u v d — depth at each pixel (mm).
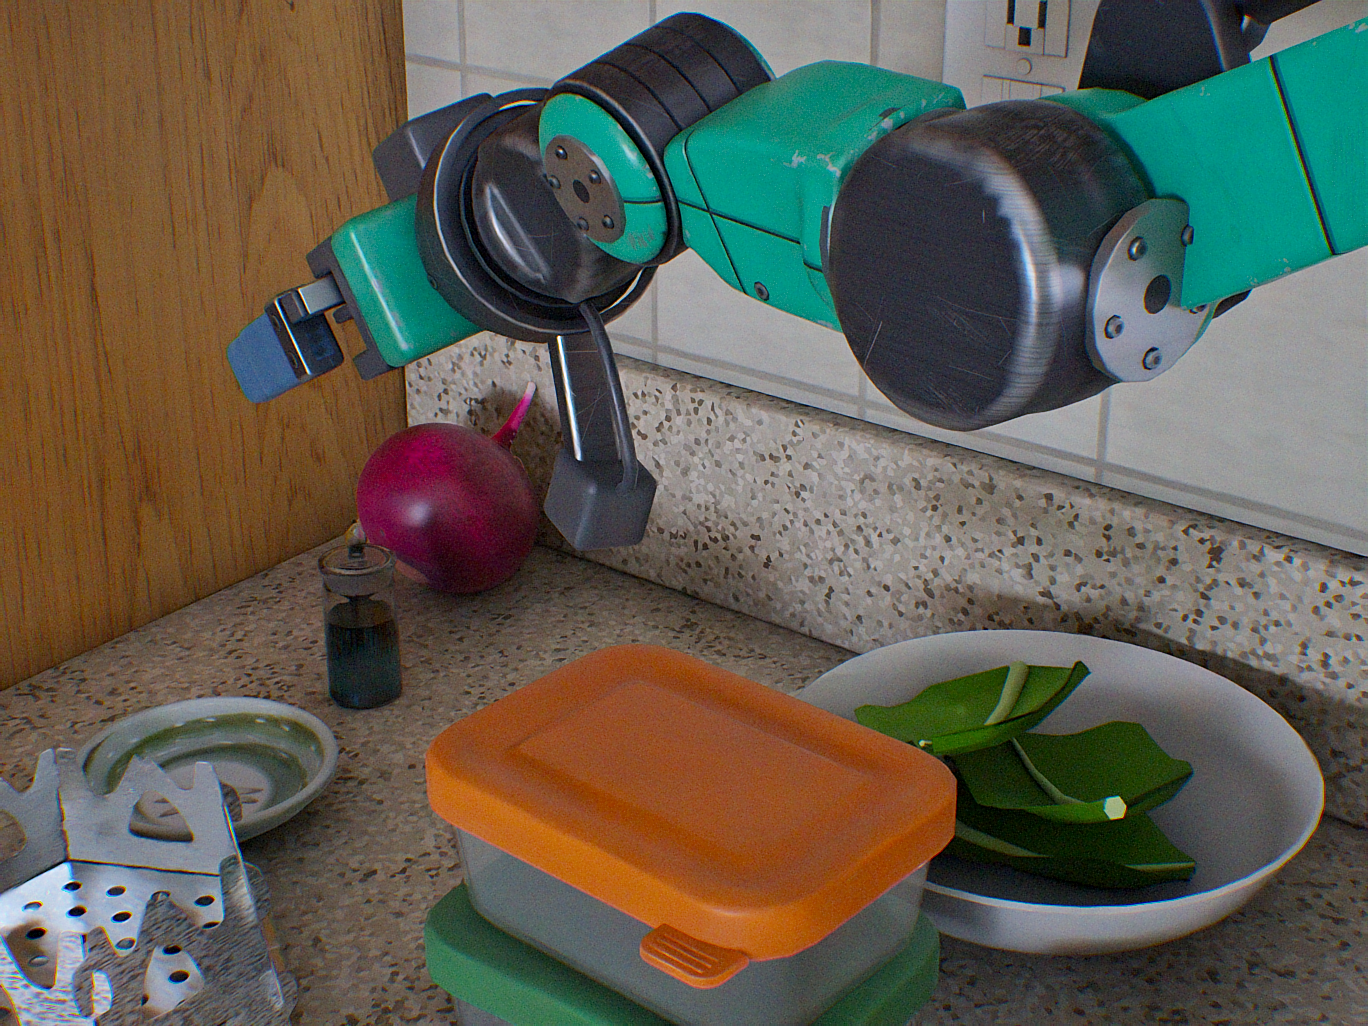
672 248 425
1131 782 733
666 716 635
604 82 416
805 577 906
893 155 348
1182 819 755
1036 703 760
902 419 865
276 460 971
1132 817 753
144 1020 628
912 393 359
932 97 378
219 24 884
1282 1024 676
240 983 654
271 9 904
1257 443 770
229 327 929
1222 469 782
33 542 873
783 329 888
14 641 878
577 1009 596
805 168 374
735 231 403
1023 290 333
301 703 865
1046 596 833
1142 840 743
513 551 924
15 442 854
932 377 354
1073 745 780
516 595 955
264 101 913
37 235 838
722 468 916
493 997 614
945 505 849
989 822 763
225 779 795
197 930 639
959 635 806
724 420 906
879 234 355
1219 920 675
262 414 957
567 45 911
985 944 670
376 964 705
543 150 434
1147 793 696
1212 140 337
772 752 616
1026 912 645
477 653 904
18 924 697
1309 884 747
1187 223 345
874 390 869
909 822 580
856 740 620
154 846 720
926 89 381
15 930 694
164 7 860
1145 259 341
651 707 640
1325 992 691
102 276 868
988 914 651
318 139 943
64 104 833
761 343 897
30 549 873
